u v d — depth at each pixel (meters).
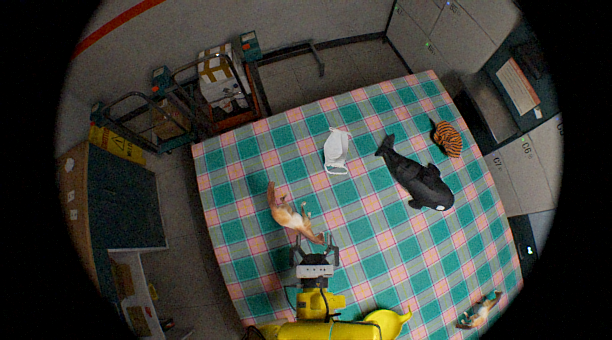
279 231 0.808
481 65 1.071
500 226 0.765
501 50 0.873
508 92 0.932
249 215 0.830
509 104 0.952
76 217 0.752
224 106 1.620
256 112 1.702
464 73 1.247
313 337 0.334
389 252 0.768
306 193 0.856
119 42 1.147
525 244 0.949
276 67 2.066
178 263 1.464
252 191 0.862
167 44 1.402
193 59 1.663
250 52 1.098
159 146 1.625
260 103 1.930
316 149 0.916
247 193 0.859
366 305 0.699
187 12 1.239
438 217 0.804
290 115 0.972
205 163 0.904
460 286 0.692
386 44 2.167
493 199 0.812
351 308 0.697
